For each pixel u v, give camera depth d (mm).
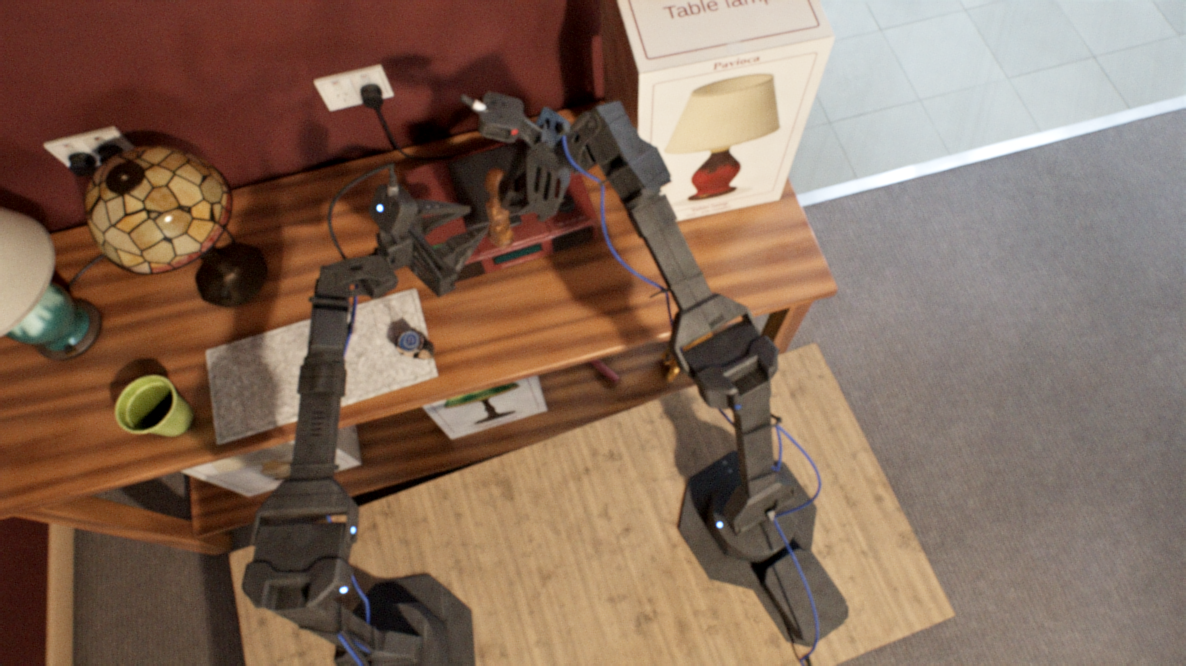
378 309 1319
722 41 1009
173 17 1094
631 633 1118
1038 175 2270
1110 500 1891
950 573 1835
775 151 1234
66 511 1346
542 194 903
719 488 1117
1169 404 1982
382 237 898
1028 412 1985
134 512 1544
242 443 1235
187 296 1345
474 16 1240
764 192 1349
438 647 1061
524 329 1300
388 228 867
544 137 884
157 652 1820
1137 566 1828
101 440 1245
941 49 2471
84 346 1298
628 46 1033
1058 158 2291
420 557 1170
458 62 1322
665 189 1267
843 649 1101
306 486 790
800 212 1374
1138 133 2318
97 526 1452
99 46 1104
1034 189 2251
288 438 1243
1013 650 1764
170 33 1116
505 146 1336
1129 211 2212
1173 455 1930
